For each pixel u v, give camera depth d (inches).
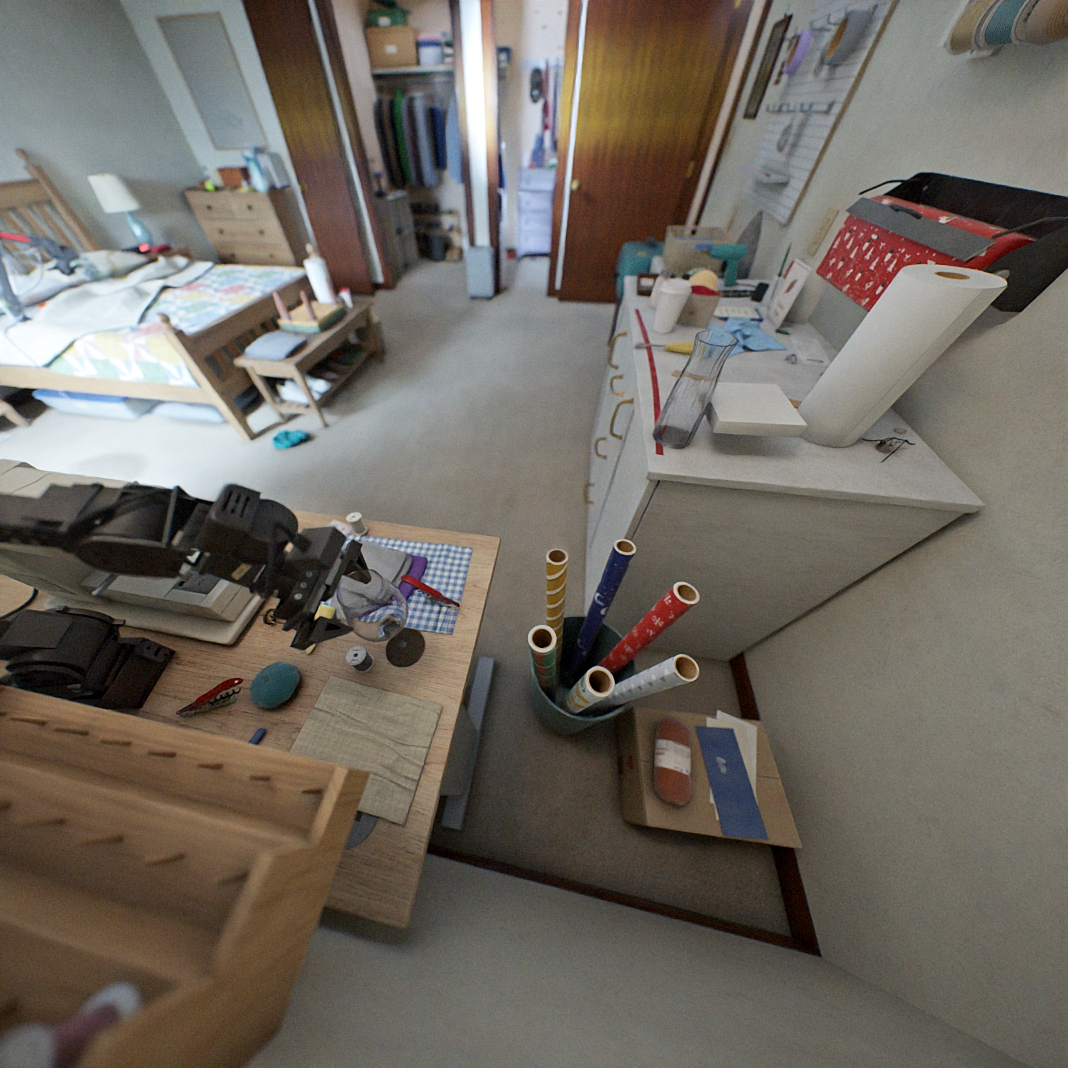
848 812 30.65
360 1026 10.58
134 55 116.89
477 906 23.70
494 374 109.37
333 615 25.28
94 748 13.74
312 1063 8.96
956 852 22.98
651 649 52.63
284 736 20.45
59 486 12.05
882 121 37.38
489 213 135.90
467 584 26.85
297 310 91.04
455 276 177.04
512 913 23.92
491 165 125.37
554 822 40.01
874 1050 16.49
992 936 20.80
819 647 36.15
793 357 36.26
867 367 23.33
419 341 126.55
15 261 98.27
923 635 26.68
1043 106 23.81
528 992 14.58
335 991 11.88
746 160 70.33
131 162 119.83
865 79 40.70
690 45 95.41
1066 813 18.67
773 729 41.09
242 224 138.04
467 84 112.24
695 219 126.77
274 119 126.66
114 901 9.10
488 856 38.28
